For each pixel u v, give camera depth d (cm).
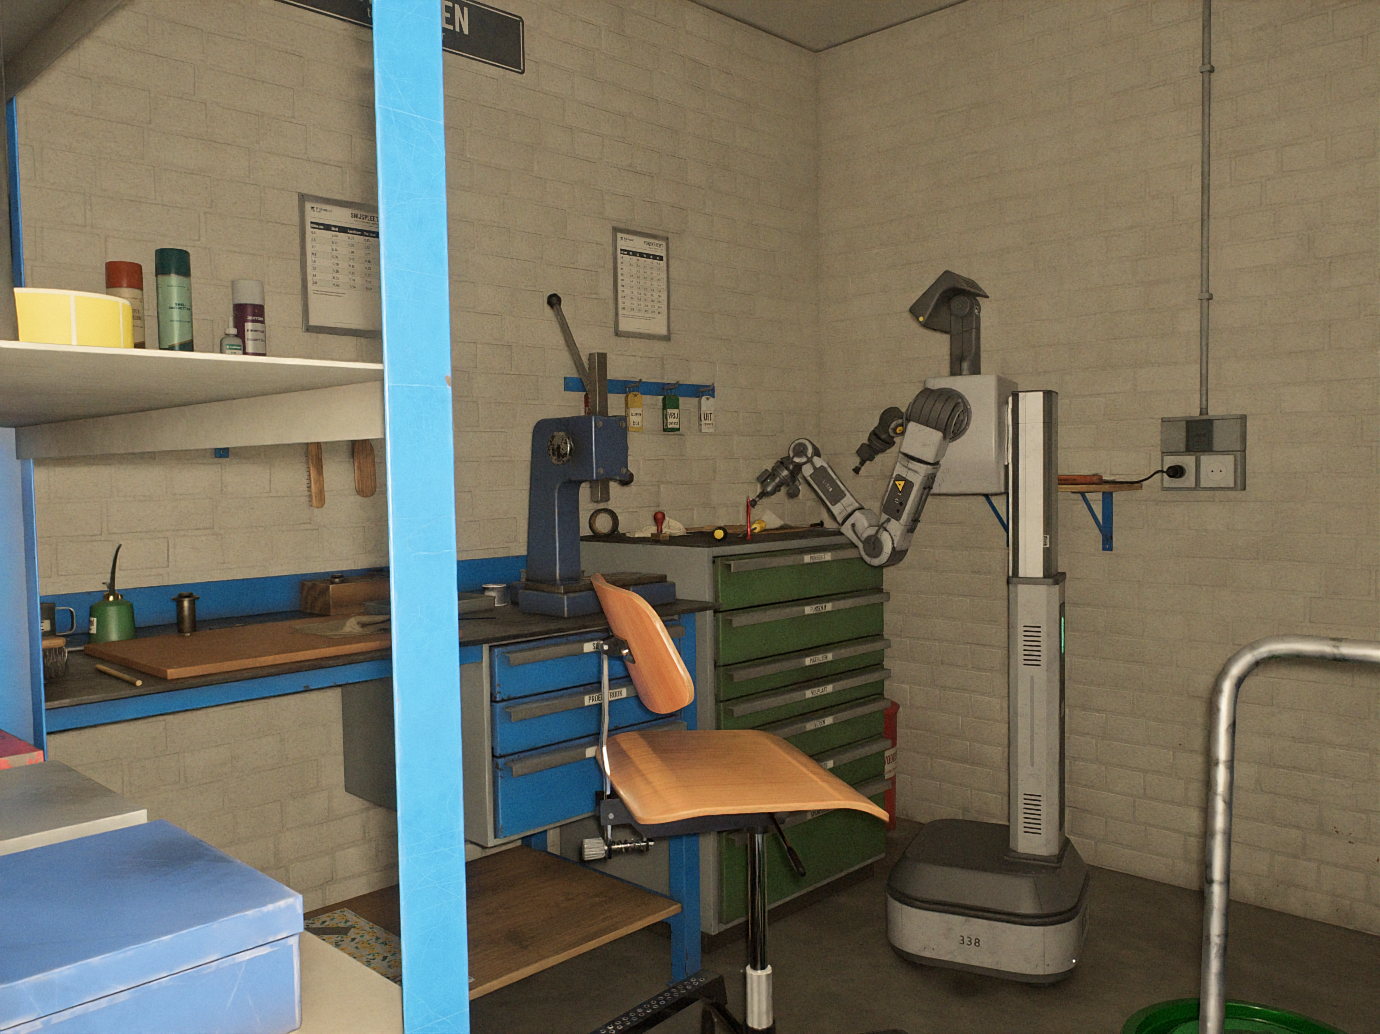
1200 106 292.5
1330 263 273.2
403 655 57.5
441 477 58.9
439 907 59.4
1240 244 287.4
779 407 370.0
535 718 215.1
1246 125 284.9
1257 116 283.1
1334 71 270.6
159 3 226.1
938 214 349.4
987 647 344.7
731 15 346.7
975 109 338.3
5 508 113.9
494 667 208.6
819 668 289.5
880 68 361.4
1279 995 243.5
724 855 264.8
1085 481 301.4
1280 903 288.4
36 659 114.1
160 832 71.2
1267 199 282.3
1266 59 281.1
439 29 58.1
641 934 281.0
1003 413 253.4
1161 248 301.3
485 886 261.2
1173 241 299.0
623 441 239.6
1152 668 309.0
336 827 258.6
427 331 58.1
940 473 253.5
